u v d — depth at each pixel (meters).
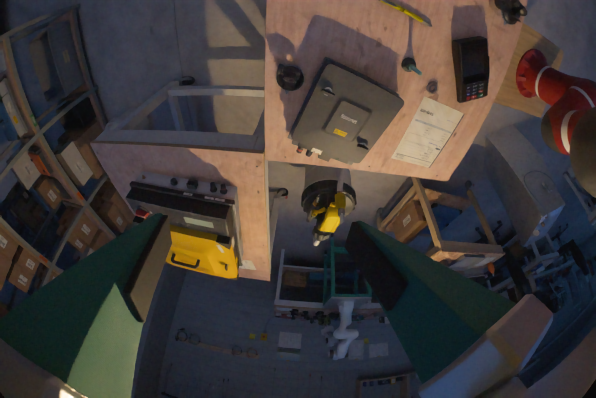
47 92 0.924
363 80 0.399
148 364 1.650
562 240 2.697
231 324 2.552
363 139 0.502
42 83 0.842
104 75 1.162
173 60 1.137
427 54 0.379
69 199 1.165
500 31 0.280
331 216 0.947
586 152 0.074
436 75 0.410
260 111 1.399
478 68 0.341
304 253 2.816
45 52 0.755
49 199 1.058
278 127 0.565
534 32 0.312
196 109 1.405
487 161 1.401
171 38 1.028
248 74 1.214
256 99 1.337
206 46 1.081
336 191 0.998
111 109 1.392
